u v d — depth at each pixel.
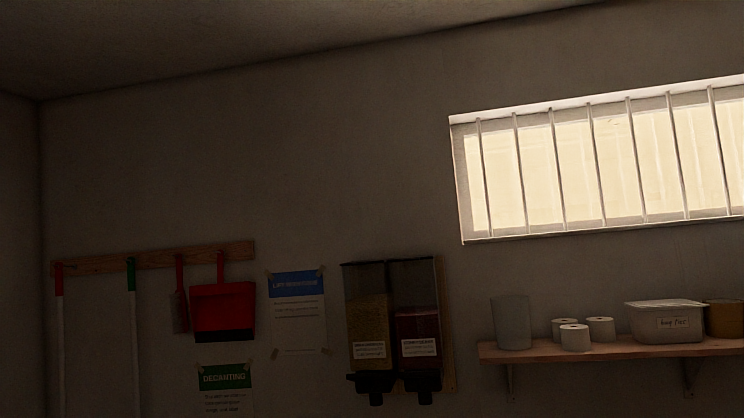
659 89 1.496
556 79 1.520
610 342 1.334
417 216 1.579
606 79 1.489
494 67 1.564
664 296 1.409
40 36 1.404
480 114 1.602
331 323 1.612
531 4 1.484
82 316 1.816
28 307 1.792
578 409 1.434
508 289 1.502
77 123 1.887
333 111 1.668
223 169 1.740
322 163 1.662
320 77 1.688
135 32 1.432
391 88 1.631
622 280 1.436
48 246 1.872
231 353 1.679
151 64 1.669
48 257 1.868
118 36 1.447
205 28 1.446
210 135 1.761
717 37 1.433
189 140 1.778
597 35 1.504
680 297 1.400
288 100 1.707
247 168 1.720
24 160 1.842
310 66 1.699
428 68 1.610
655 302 1.319
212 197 1.740
